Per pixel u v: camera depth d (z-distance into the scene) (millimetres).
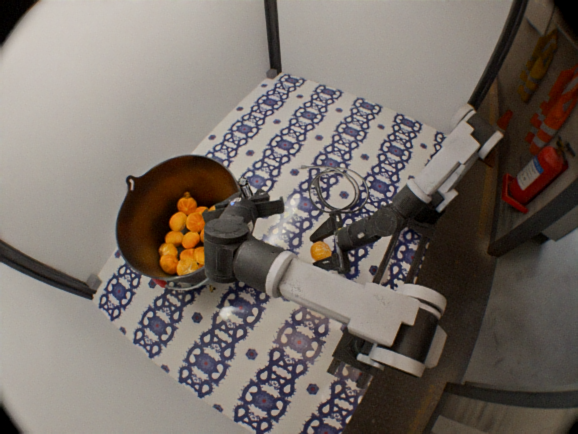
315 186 846
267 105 1036
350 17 754
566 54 781
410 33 696
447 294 1435
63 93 396
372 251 759
